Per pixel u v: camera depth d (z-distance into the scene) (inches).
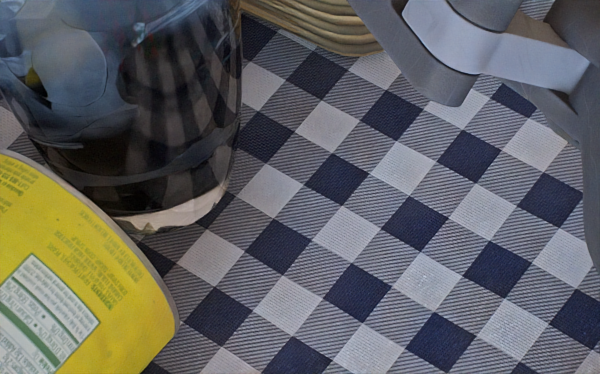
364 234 20.72
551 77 12.88
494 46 12.42
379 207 20.92
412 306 20.09
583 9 12.90
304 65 22.30
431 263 20.39
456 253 20.44
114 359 18.06
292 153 21.52
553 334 19.69
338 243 20.69
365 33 21.56
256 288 20.45
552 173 20.95
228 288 20.49
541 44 12.63
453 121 21.54
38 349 17.40
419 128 21.54
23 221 17.72
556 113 12.95
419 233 20.65
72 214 17.80
